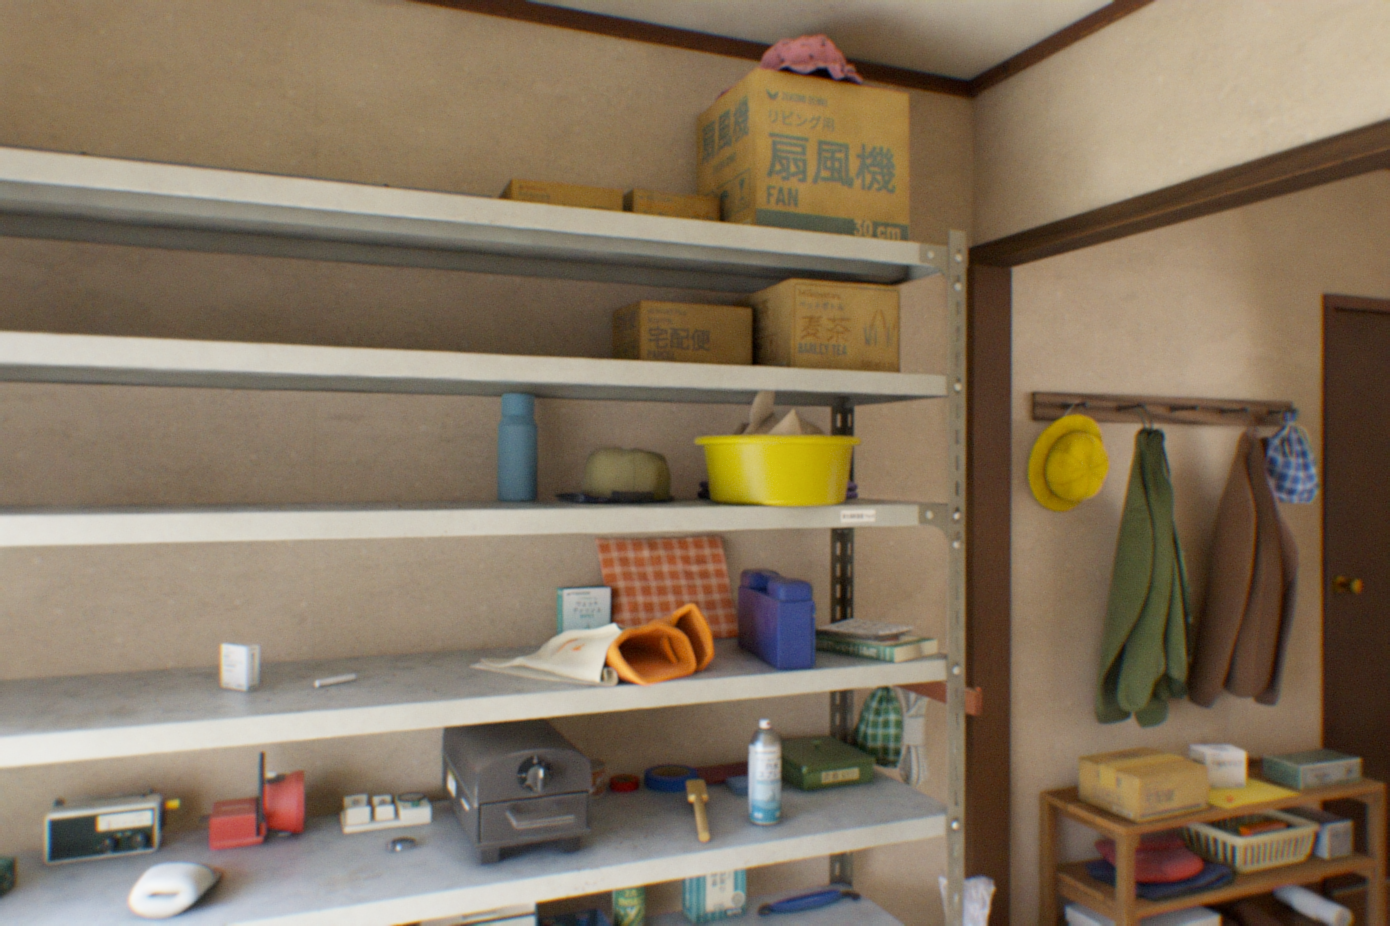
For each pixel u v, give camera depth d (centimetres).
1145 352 283.1
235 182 149.7
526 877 166.5
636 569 220.4
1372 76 166.0
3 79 180.7
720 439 183.9
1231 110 190.4
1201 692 281.6
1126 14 211.5
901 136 209.4
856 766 215.0
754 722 236.9
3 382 175.4
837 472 186.4
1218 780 269.5
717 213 209.0
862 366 205.6
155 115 189.8
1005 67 244.9
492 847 169.6
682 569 224.2
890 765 229.7
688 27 228.0
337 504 183.1
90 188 158.5
